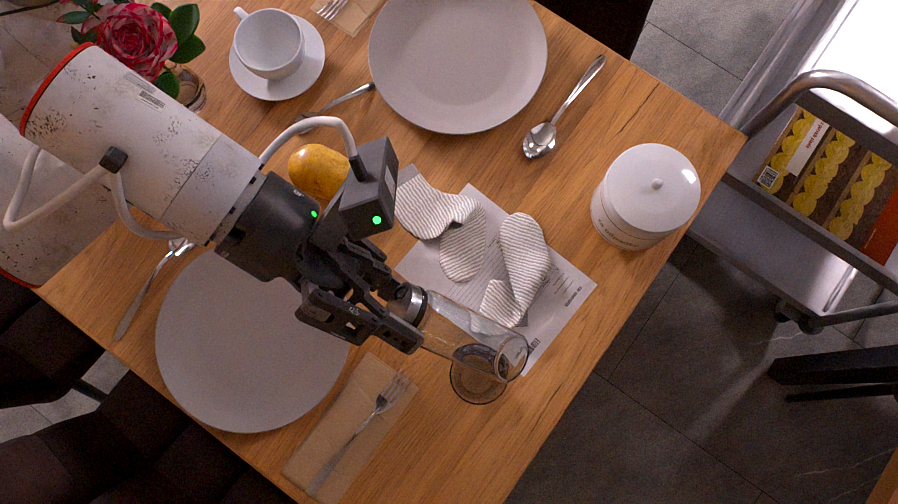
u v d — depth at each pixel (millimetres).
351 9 1017
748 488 1582
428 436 888
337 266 496
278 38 987
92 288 932
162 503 1071
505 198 956
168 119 442
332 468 869
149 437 1161
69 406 1632
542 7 1018
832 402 1622
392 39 996
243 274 926
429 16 1007
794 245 1527
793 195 1217
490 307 906
